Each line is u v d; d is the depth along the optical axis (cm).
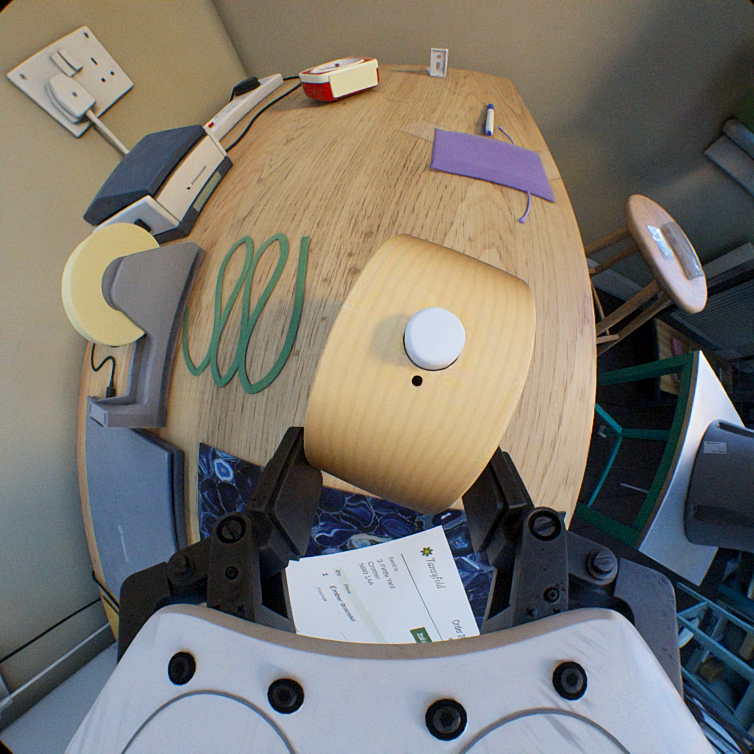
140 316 12.2
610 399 81.2
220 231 18.2
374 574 13.2
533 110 28.1
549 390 14.1
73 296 6.6
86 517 16.1
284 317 16.2
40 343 12.0
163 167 11.3
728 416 15.6
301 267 16.5
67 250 12.9
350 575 13.3
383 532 13.6
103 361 17.9
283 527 5.8
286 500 6.3
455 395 5.1
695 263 21.8
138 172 10.5
